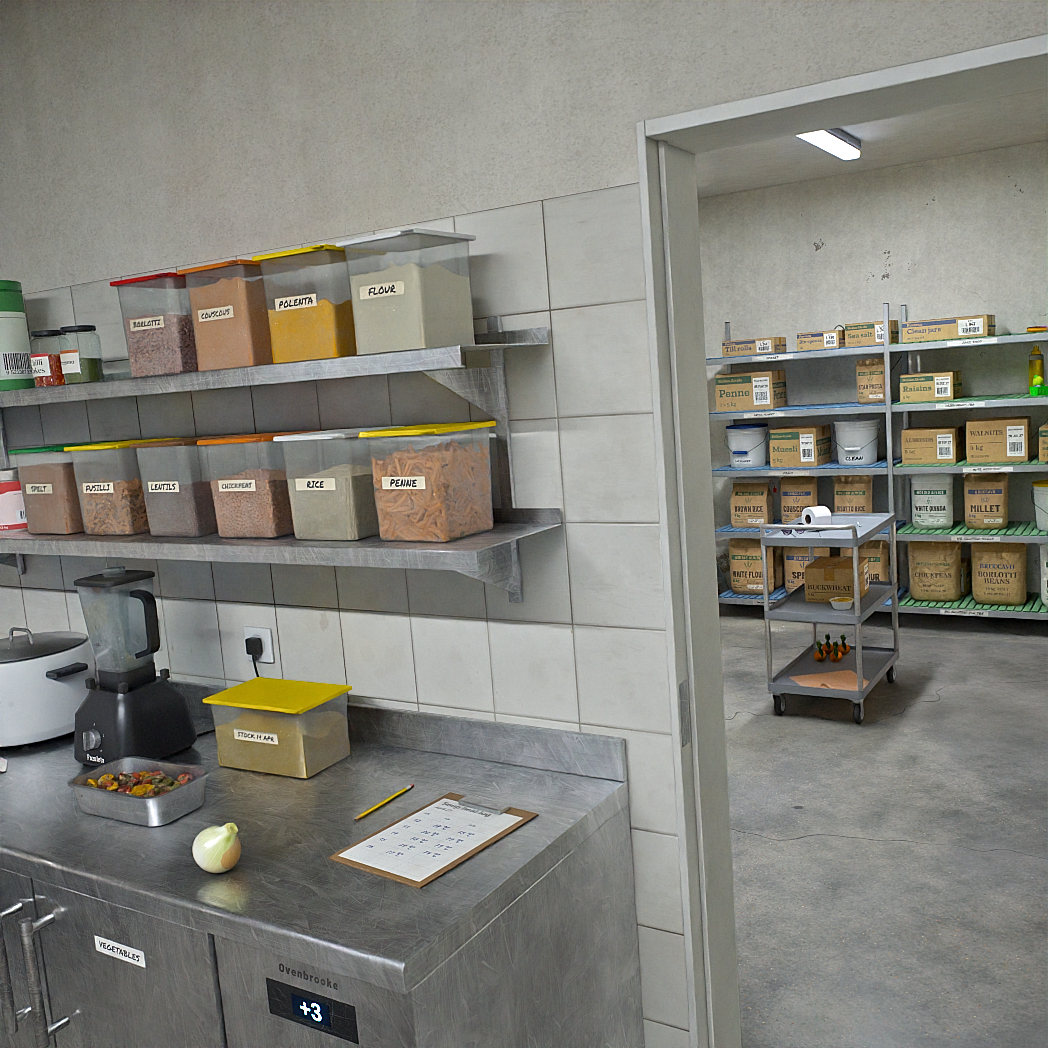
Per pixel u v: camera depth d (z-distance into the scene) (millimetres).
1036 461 5887
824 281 6752
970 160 6200
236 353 2047
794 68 1649
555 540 2017
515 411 2019
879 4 1570
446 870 1685
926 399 6155
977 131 5576
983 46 1507
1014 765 4183
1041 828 3626
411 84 2028
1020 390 6251
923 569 6297
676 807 1955
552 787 2002
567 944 1815
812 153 5831
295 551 1966
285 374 1909
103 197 2542
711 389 7268
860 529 4967
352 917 1564
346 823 1908
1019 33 1481
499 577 2021
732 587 6944
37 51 2586
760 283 6973
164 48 2358
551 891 1767
